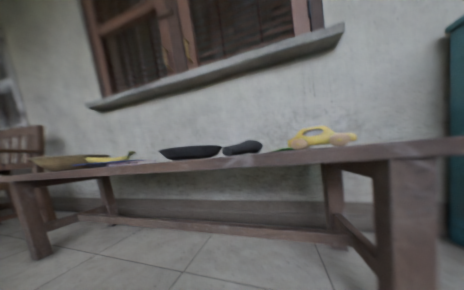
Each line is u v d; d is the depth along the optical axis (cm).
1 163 98.7
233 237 62.3
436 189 18.5
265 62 58.3
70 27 92.3
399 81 49.1
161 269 47.4
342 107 55.0
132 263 51.5
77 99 100.0
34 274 50.3
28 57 110.2
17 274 51.1
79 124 103.1
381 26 48.5
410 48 47.2
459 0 42.7
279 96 61.1
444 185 49.4
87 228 85.1
